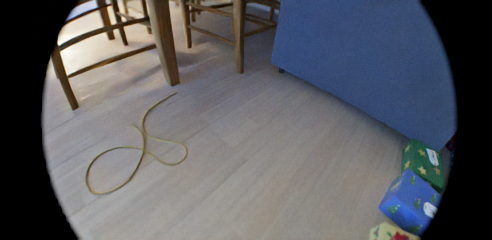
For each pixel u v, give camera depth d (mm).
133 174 477
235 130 631
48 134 527
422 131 569
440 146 536
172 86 778
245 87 821
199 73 870
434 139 546
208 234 397
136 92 730
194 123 637
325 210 459
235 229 411
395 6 464
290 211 452
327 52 689
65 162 470
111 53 959
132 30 1224
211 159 540
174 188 466
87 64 864
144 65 885
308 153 588
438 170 487
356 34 586
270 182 505
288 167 544
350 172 548
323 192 495
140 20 653
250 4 1980
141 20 655
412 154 539
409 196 412
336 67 694
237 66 880
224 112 691
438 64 448
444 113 489
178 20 1424
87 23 1348
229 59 998
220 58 997
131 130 587
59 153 486
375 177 541
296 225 428
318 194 490
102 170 474
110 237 360
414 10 430
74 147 512
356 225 433
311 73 782
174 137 585
